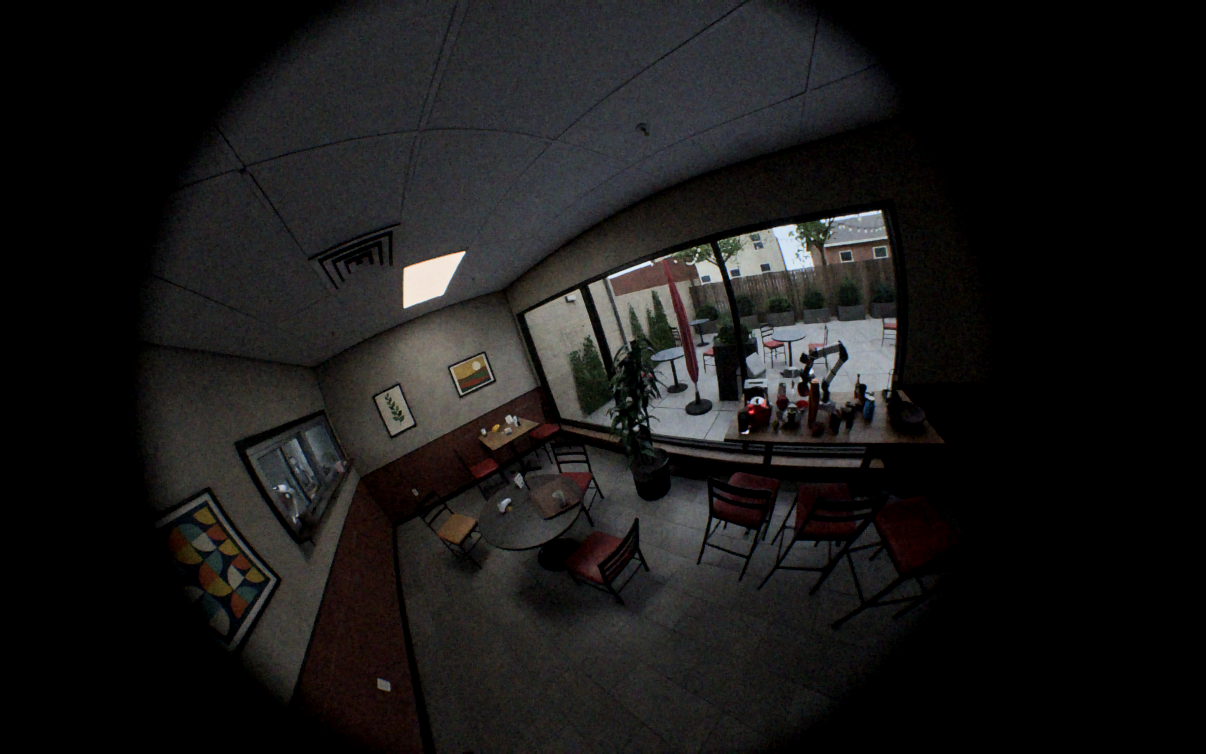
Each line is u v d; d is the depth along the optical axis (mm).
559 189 1226
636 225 1837
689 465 2393
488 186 936
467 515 2713
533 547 1238
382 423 2646
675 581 1134
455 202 952
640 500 2249
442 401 3279
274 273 367
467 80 226
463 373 3496
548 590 1389
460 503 3032
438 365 3263
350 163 287
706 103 382
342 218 498
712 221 1324
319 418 1721
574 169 1008
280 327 693
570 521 1406
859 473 535
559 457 3721
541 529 1389
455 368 3419
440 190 777
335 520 1049
